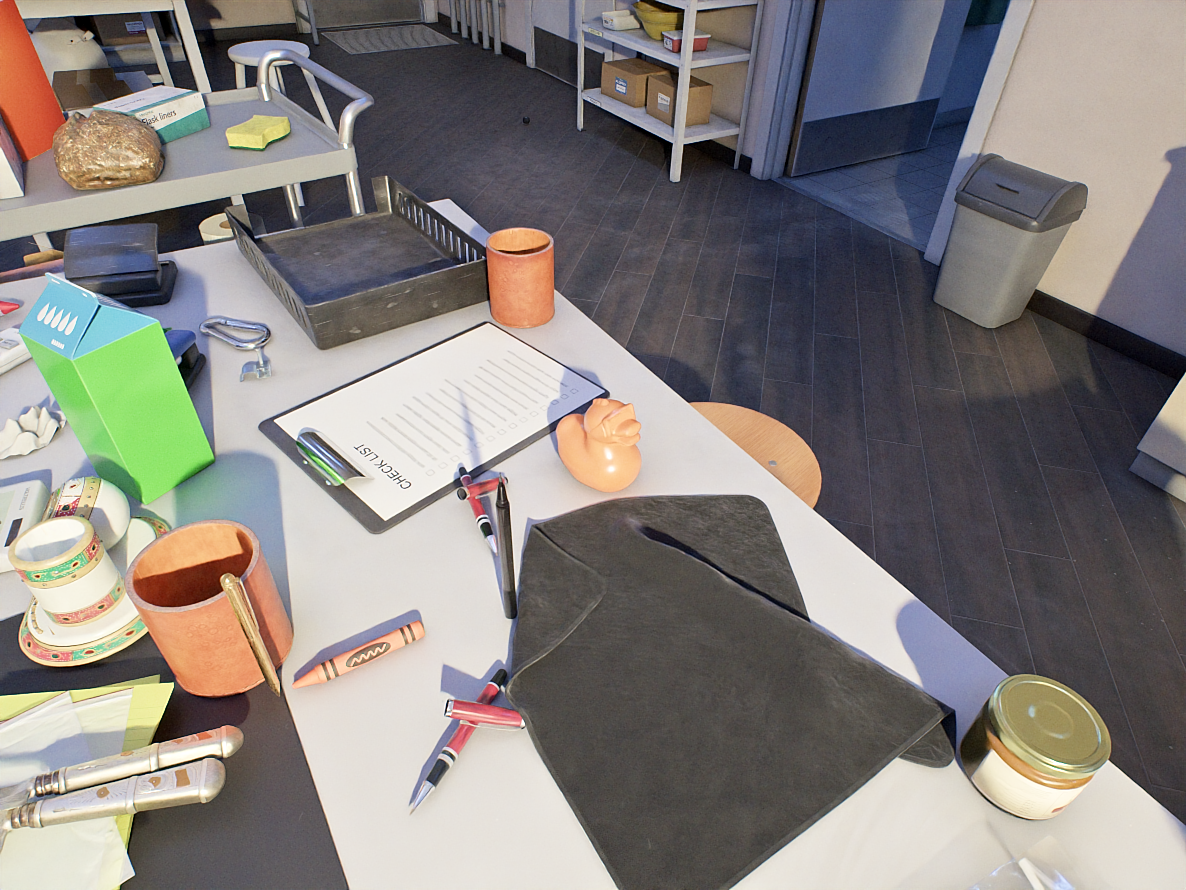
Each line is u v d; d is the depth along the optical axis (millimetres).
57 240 2909
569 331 968
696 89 3488
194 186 1156
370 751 527
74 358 604
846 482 1951
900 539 1799
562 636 598
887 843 488
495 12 5178
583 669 579
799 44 3252
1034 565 1746
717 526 701
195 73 2705
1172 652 1571
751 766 522
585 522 701
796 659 575
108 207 1103
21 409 814
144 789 464
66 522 574
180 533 546
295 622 609
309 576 646
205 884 459
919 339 2511
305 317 898
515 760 524
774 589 643
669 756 526
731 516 712
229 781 507
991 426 2152
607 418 685
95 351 615
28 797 447
